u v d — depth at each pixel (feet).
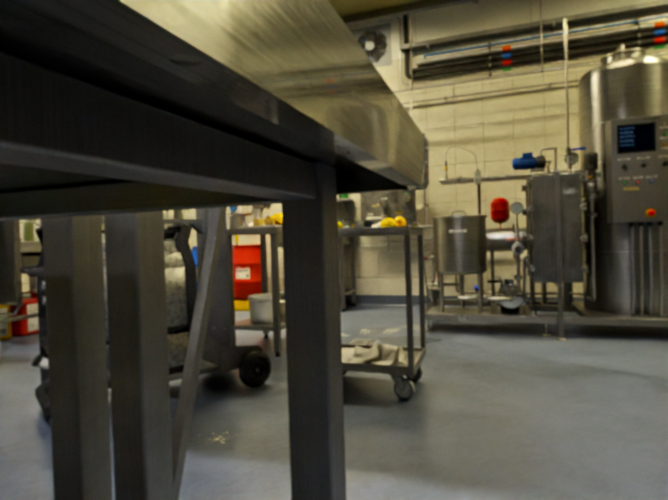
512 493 4.354
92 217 2.244
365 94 0.718
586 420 5.973
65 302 2.146
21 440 5.913
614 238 10.868
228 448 5.494
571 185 10.537
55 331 2.172
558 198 10.368
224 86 0.380
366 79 0.726
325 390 1.262
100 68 0.526
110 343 2.062
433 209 15.874
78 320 2.153
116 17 0.256
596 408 6.365
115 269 2.042
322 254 1.256
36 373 9.053
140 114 0.623
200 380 8.247
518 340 10.532
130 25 0.266
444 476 4.699
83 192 1.556
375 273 16.619
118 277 2.037
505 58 14.814
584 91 11.471
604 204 11.020
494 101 15.128
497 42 15.052
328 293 1.276
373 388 7.508
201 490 4.581
